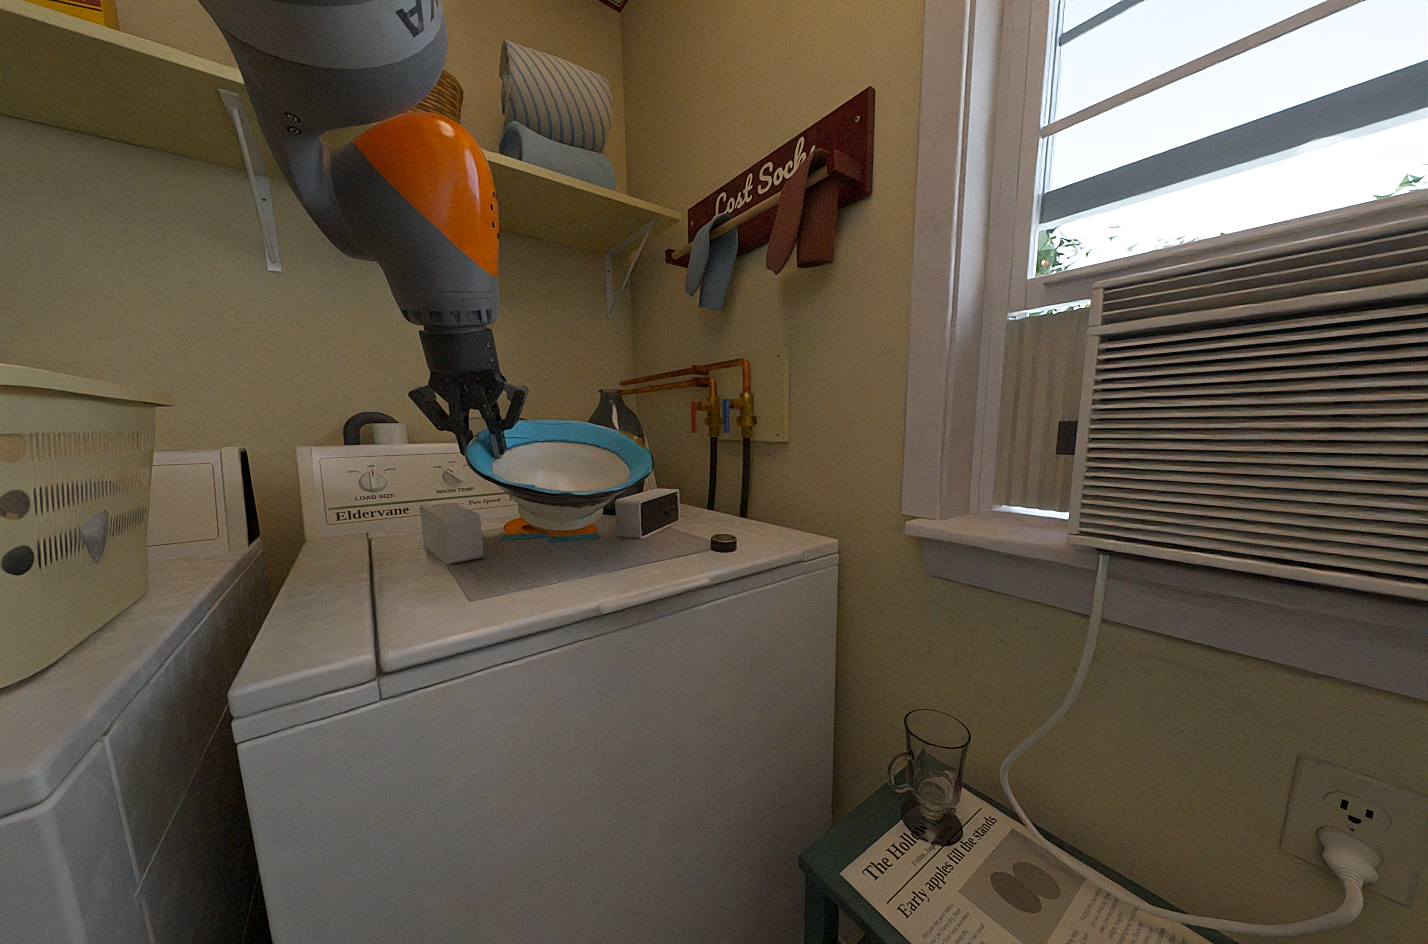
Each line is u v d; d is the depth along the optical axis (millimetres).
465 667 414
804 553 684
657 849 572
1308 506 358
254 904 543
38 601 340
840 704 858
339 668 358
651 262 1226
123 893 308
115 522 443
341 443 971
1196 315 391
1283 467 367
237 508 713
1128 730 523
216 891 449
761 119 868
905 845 559
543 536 756
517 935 472
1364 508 340
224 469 714
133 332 787
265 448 902
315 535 773
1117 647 523
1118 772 534
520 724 450
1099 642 536
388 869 394
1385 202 407
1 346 711
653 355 1266
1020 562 562
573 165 985
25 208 710
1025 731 609
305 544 739
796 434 878
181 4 780
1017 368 659
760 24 847
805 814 755
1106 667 533
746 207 898
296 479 934
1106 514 453
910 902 493
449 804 418
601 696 501
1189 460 416
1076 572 517
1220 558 394
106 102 666
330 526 789
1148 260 522
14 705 308
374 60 286
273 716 337
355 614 453
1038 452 649
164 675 401
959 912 482
